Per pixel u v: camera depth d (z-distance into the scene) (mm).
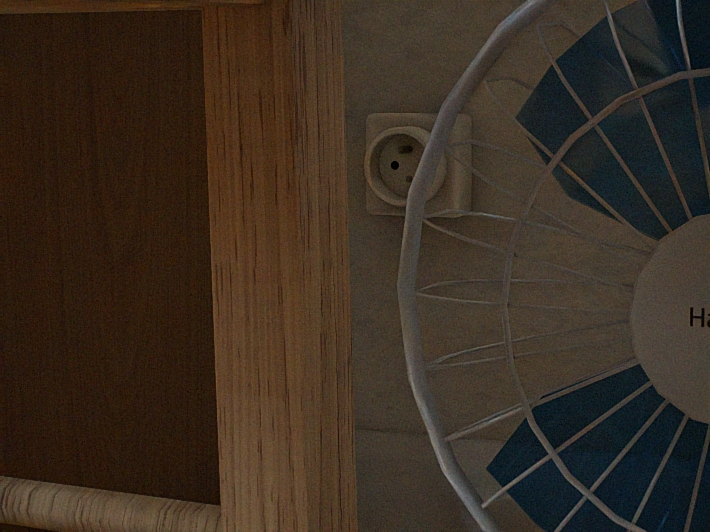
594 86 1042
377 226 1113
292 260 576
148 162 1000
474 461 1088
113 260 973
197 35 1042
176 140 1027
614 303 1051
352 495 612
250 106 577
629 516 1045
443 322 1100
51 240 919
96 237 957
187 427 1053
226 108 582
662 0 1020
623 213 1043
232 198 585
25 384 905
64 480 940
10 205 886
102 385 969
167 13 1011
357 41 1105
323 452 593
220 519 609
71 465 945
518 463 1076
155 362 1017
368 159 1064
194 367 1057
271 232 579
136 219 992
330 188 592
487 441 1091
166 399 1030
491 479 1085
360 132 1111
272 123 574
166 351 1027
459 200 1063
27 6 619
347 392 607
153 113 1003
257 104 576
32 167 901
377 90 1103
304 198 577
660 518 1037
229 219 586
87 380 955
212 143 586
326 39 587
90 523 633
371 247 1116
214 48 582
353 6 1104
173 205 1027
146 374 1009
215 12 580
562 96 1052
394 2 1092
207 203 1062
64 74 923
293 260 576
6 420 891
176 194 1029
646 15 1025
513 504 1076
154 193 1008
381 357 1121
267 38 571
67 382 938
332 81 591
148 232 1004
